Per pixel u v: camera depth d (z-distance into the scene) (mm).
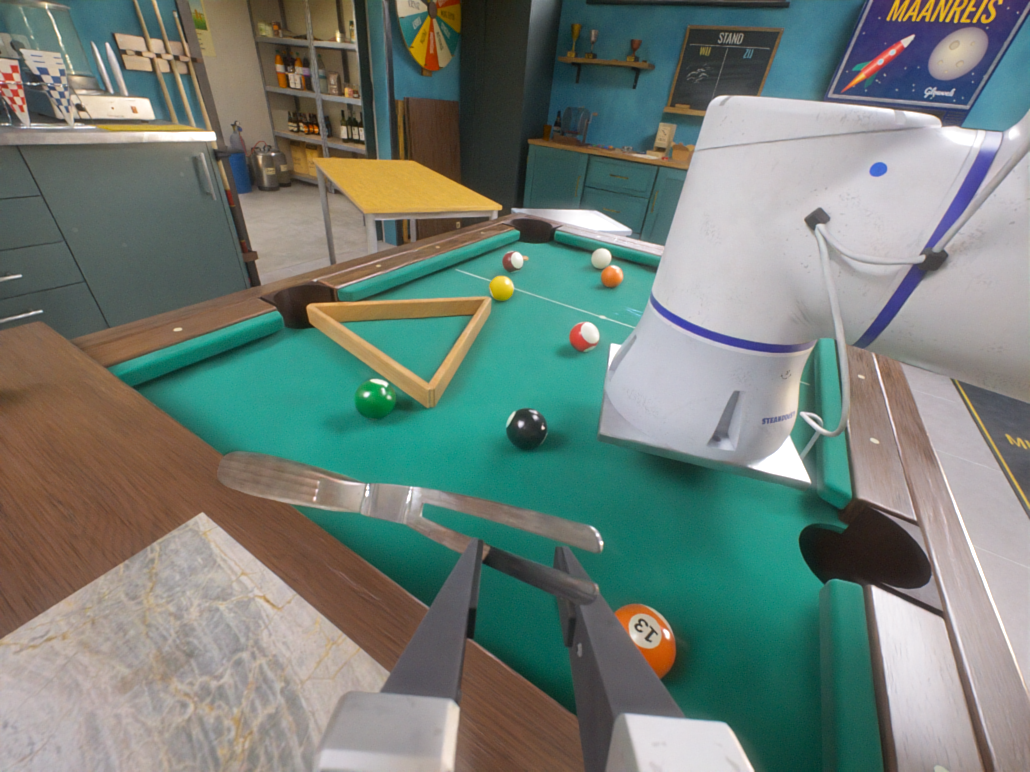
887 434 539
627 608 317
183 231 1689
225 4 4105
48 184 1333
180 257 1713
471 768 213
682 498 469
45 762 198
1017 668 311
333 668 241
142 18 1751
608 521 434
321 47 4147
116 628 247
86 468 341
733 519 452
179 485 337
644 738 65
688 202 356
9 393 405
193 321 606
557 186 3372
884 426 553
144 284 1643
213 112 2084
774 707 309
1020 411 2226
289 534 310
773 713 306
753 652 340
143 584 269
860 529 446
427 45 2953
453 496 165
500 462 488
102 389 422
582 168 3204
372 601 276
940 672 303
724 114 312
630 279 1053
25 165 1278
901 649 313
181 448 368
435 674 78
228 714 220
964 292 257
